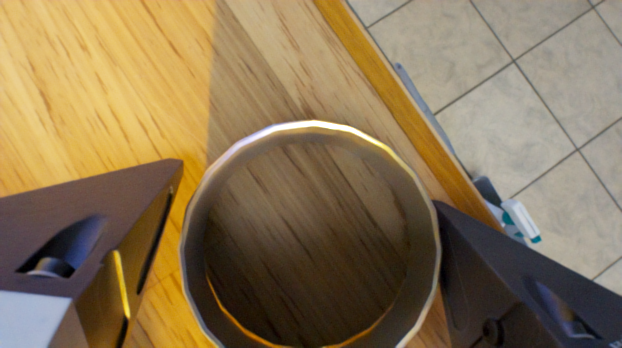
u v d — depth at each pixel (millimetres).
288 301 126
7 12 130
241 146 107
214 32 134
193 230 110
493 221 132
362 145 117
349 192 131
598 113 1123
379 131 134
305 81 134
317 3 136
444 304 106
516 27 1136
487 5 1138
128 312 81
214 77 132
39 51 129
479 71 1115
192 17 134
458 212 118
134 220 77
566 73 1130
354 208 130
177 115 130
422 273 115
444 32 1120
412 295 116
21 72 128
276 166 130
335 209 130
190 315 123
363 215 130
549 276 90
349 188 131
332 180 131
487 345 86
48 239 65
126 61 131
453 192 132
